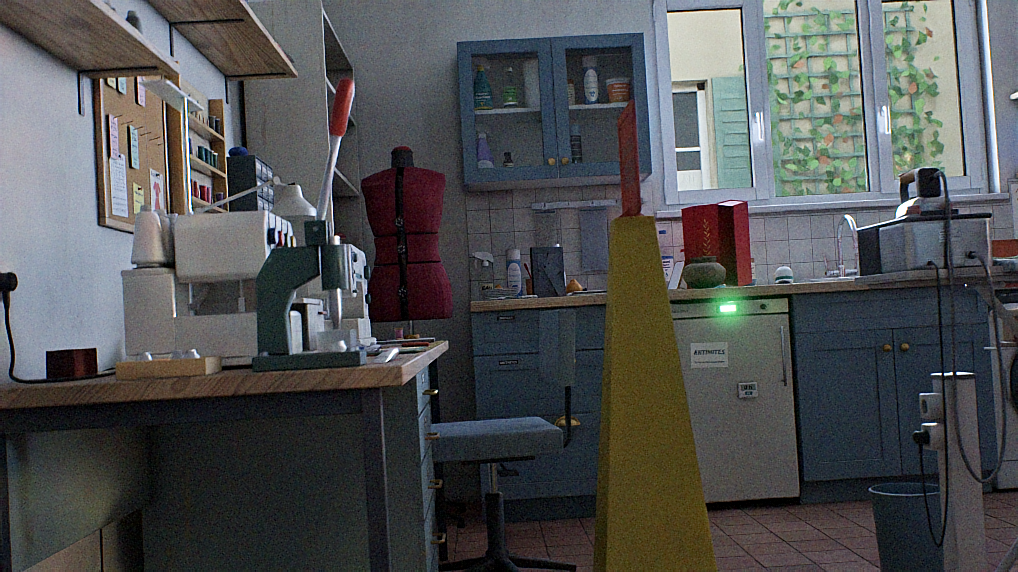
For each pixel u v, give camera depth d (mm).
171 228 1937
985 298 2933
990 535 3506
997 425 4236
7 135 1886
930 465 4187
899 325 4202
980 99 4966
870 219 4832
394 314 4258
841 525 3797
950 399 2691
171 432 2323
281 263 1660
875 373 4201
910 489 3067
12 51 1925
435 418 3610
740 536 3718
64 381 1689
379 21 4815
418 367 1948
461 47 4509
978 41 4978
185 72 3102
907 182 2947
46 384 1611
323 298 2945
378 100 4804
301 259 1661
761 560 3344
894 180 4924
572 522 4140
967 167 4953
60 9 1825
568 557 3543
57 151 2111
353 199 4729
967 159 4947
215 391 1573
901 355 4198
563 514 4217
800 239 4821
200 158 3105
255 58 3396
